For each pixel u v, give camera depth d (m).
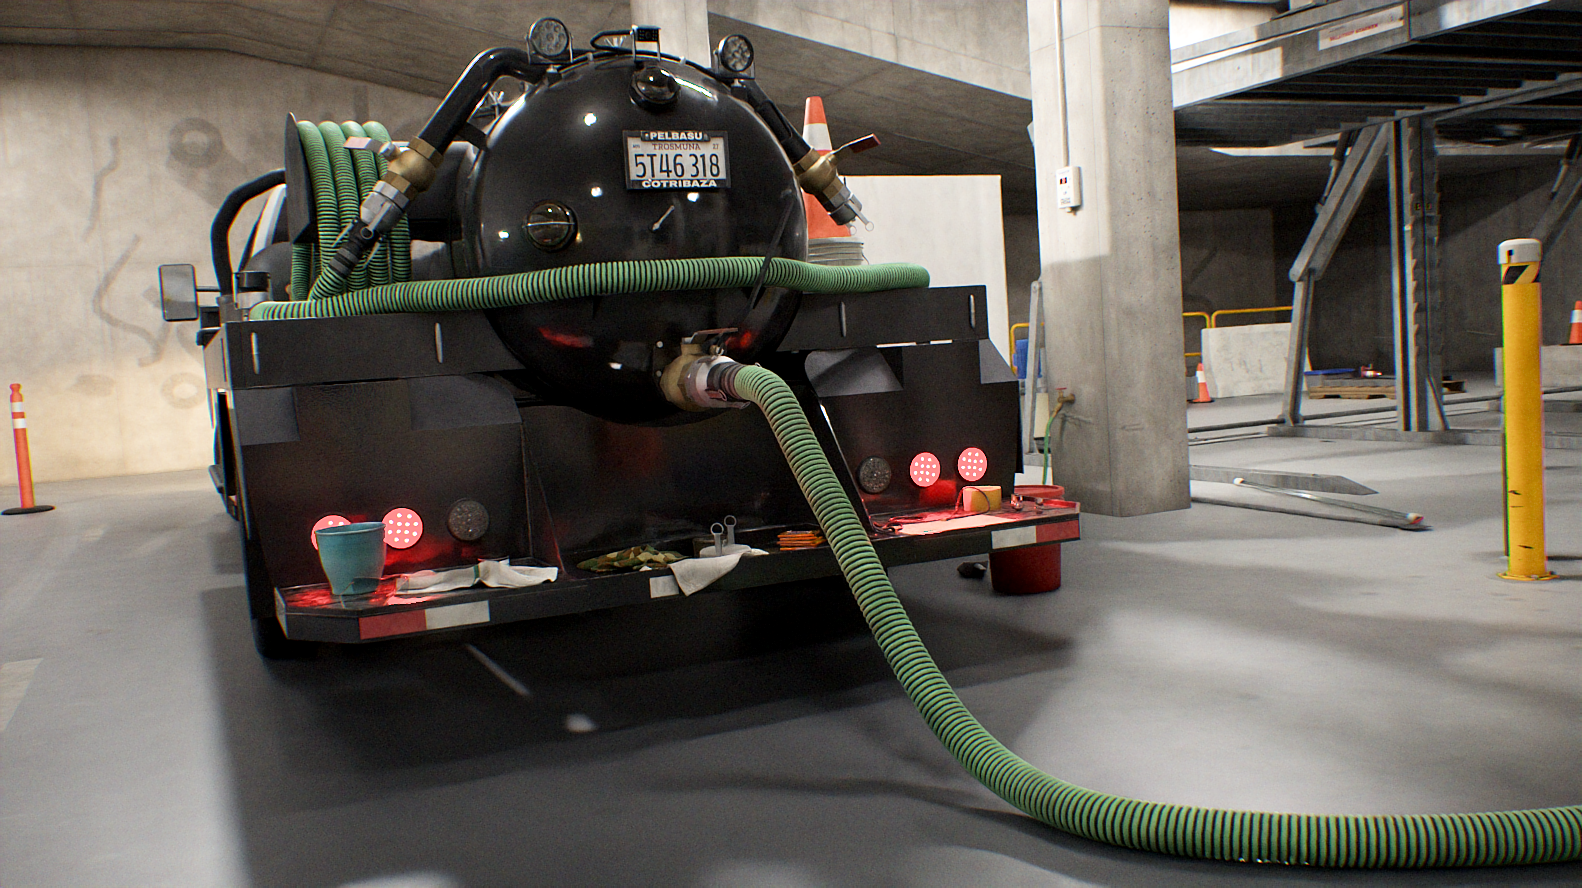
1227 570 5.208
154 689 4.382
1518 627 3.996
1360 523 6.137
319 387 3.627
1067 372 7.139
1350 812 2.613
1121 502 6.840
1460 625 4.069
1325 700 3.378
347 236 4.035
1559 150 17.151
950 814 2.748
